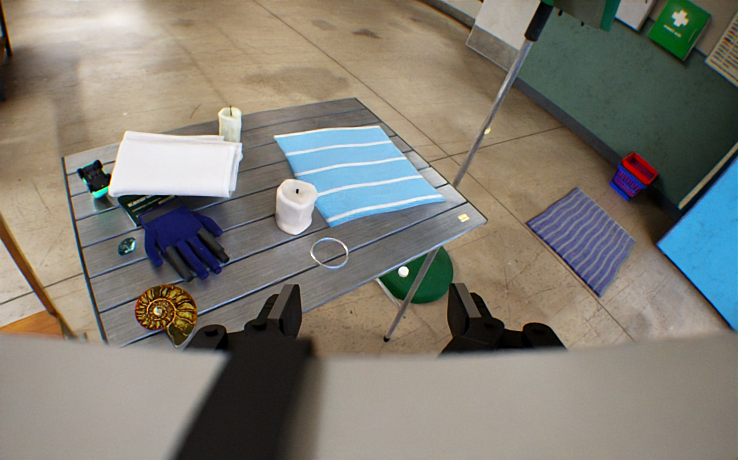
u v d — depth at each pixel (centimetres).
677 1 214.8
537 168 263.2
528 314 166.4
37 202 134.9
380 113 252.2
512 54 390.5
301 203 66.0
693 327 194.7
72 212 59.1
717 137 236.8
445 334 148.2
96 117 180.1
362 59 311.1
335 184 81.5
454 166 231.7
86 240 56.5
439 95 300.1
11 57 201.2
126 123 182.7
